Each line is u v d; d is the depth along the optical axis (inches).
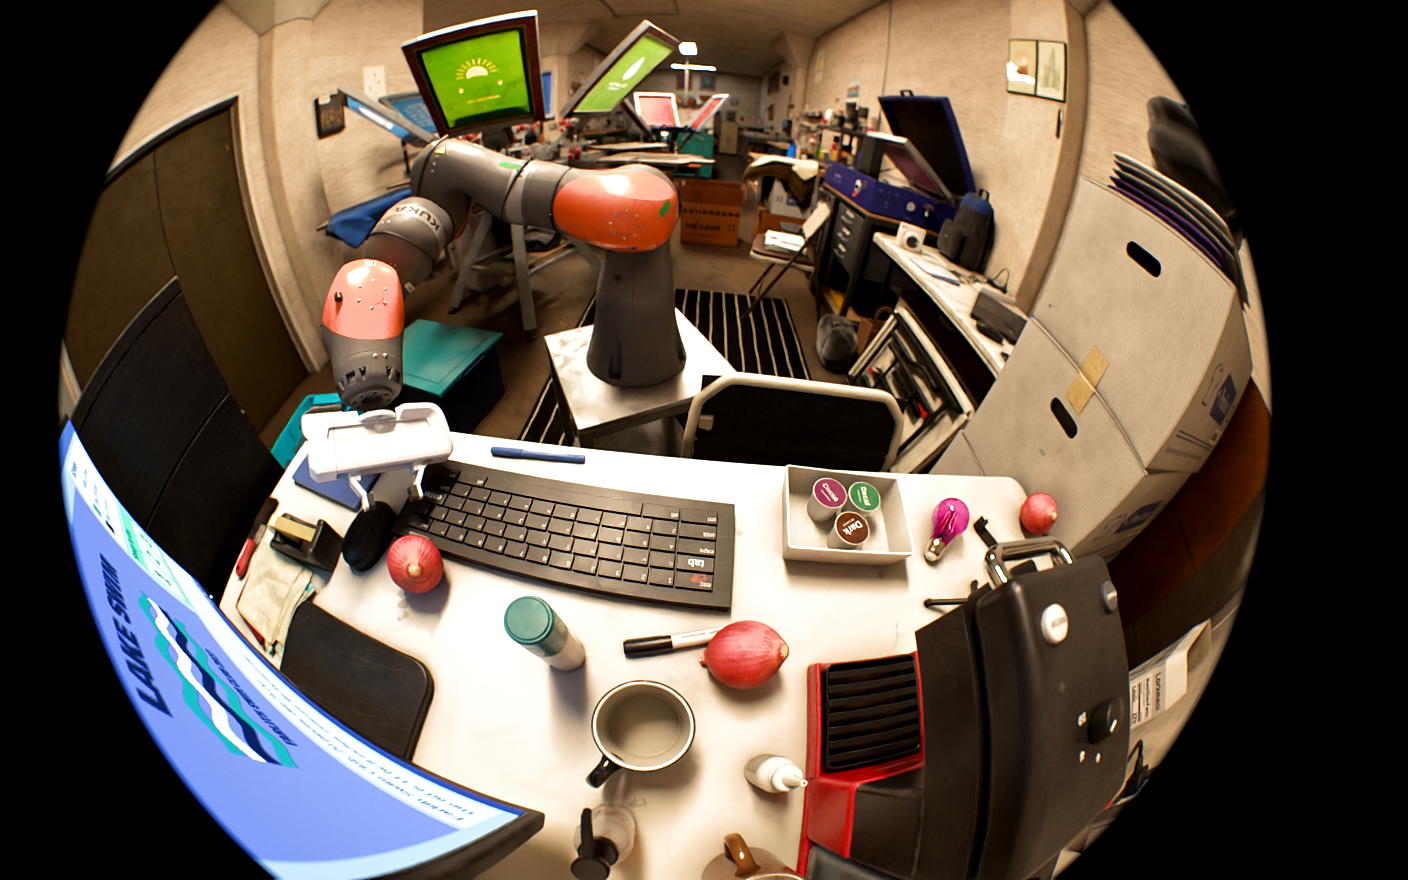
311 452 11.61
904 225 54.68
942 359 49.02
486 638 13.37
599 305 30.13
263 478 17.27
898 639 13.33
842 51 112.75
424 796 4.43
